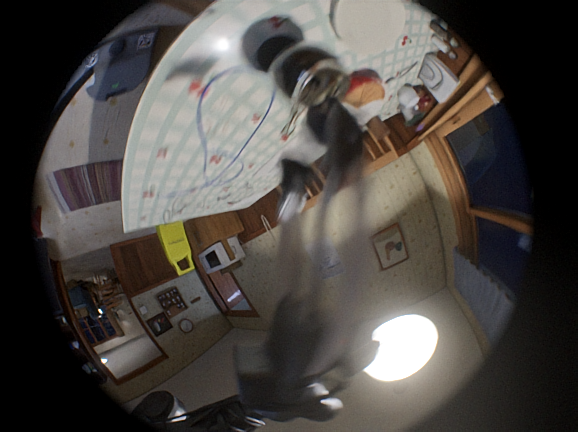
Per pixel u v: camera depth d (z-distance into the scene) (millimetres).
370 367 314
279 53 93
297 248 108
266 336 1796
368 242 53
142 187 238
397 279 1038
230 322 2414
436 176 614
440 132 404
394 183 973
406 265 990
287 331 71
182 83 112
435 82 137
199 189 426
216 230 1379
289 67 97
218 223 1440
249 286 1887
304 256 1445
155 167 223
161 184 282
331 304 1384
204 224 1402
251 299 1929
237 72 142
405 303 995
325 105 68
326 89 119
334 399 437
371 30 71
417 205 896
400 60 140
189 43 59
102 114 206
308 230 1385
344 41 106
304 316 74
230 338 1996
